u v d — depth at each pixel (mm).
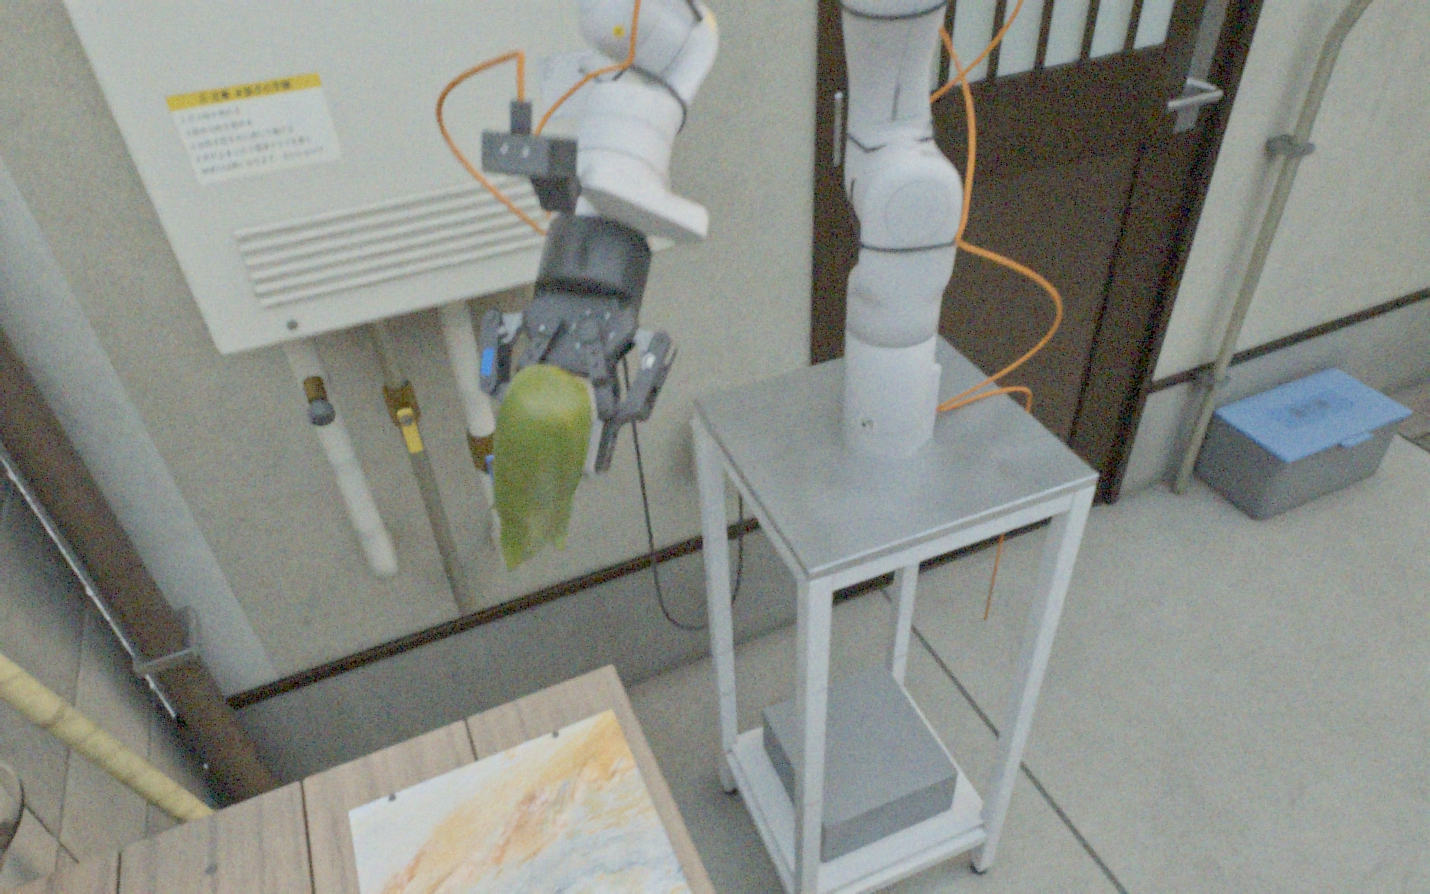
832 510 961
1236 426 2073
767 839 1427
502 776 750
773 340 1488
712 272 1369
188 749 1429
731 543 1707
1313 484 2093
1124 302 1805
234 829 726
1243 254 1860
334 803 739
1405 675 1766
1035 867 1511
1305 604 1908
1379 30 1661
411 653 1537
